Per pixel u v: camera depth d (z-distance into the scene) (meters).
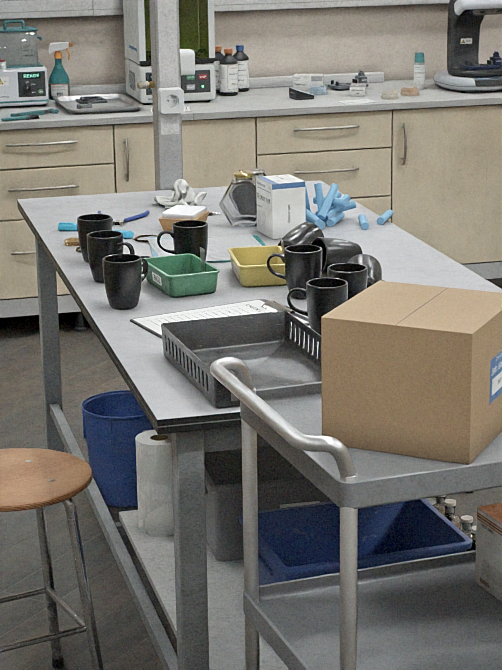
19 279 6.065
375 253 3.900
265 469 3.831
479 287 3.572
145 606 3.396
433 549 3.173
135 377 2.972
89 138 5.992
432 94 6.453
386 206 6.362
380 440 2.425
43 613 3.853
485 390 2.407
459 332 2.326
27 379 5.631
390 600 2.744
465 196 6.436
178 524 2.852
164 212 4.158
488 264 6.546
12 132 5.914
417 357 2.365
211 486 3.512
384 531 3.461
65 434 4.440
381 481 2.266
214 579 3.478
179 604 2.905
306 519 3.397
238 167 6.167
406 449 2.411
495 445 2.452
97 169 6.030
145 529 3.717
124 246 4.009
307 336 3.052
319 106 6.172
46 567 3.490
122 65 6.594
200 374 2.856
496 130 6.395
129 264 3.392
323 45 6.786
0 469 3.325
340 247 3.670
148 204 4.508
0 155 5.925
